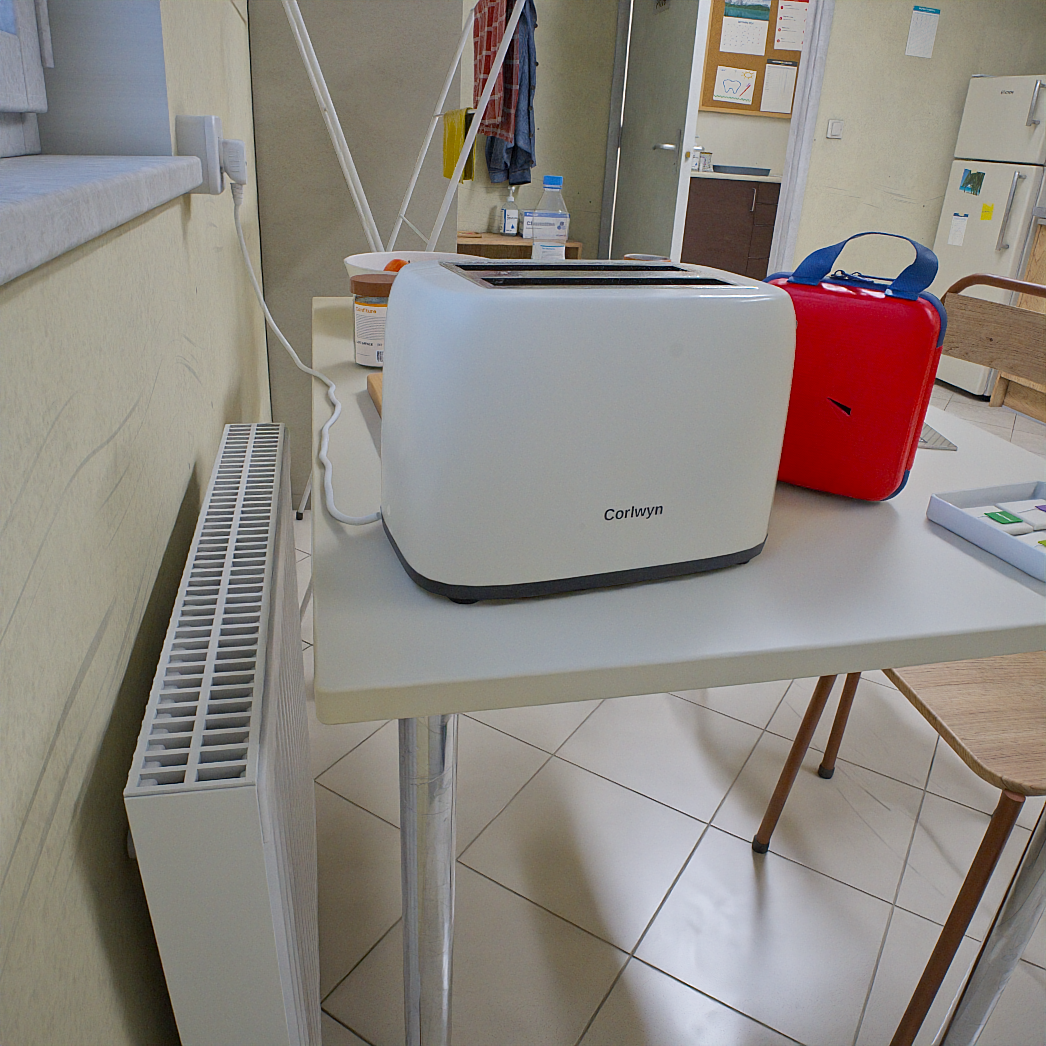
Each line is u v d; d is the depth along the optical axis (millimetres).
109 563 534
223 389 1198
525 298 453
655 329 481
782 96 5065
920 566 608
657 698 1675
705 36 2715
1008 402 3847
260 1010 501
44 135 791
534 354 461
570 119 3573
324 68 1933
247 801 430
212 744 462
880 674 1791
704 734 1579
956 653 534
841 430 681
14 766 354
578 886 1237
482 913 1184
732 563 578
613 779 1454
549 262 576
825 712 1659
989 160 3791
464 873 1248
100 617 506
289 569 835
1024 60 3892
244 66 1738
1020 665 1014
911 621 534
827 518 679
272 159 1993
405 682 448
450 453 479
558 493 500
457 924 1164
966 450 865
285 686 669
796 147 3871
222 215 1260
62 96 781
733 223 5114
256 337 1851
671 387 499
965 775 1501
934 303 635
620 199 3674
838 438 684
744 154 5188
